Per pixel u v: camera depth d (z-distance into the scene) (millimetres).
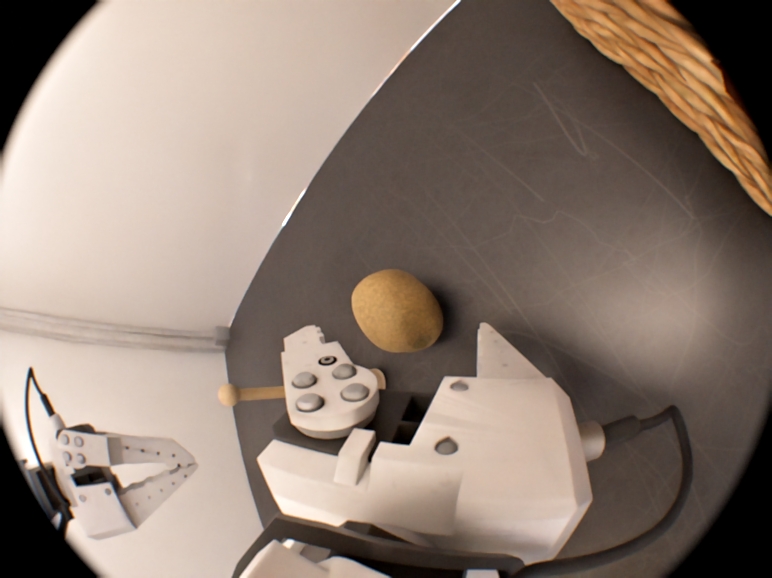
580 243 124
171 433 395
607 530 86
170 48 149
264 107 237
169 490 124
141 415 375
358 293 166
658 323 93
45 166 152
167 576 228
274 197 333
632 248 105
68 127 143
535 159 143
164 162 237
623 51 77
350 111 272
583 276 122
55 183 174
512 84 153
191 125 220
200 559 286
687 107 64
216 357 533
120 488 112
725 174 64
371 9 184
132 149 206
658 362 91
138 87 162
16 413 186
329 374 74
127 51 128
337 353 85
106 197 229
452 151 186
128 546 220
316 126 275
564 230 131
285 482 52
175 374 459
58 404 267
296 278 328
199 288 414
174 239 322
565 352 125
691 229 82
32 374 89
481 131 170
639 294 101
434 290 188
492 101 164
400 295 157
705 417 67
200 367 500
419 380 189
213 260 379
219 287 430
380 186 237
